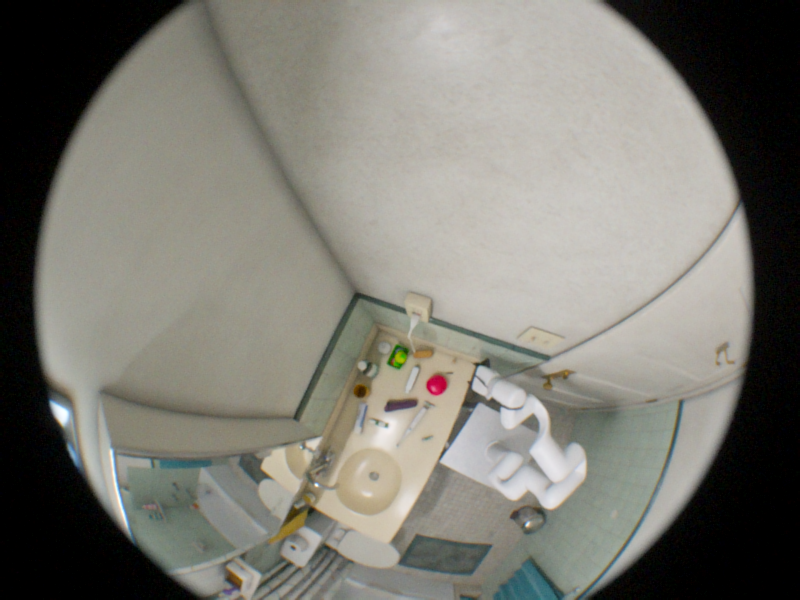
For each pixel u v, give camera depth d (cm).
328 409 91.1
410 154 26.3
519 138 17.9
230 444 29.4
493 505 118.8
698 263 9.2
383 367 110.6
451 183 28.0
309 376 71.7
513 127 17.1
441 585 70.6
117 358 13.7
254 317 43.7
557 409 147.2
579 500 69.8
